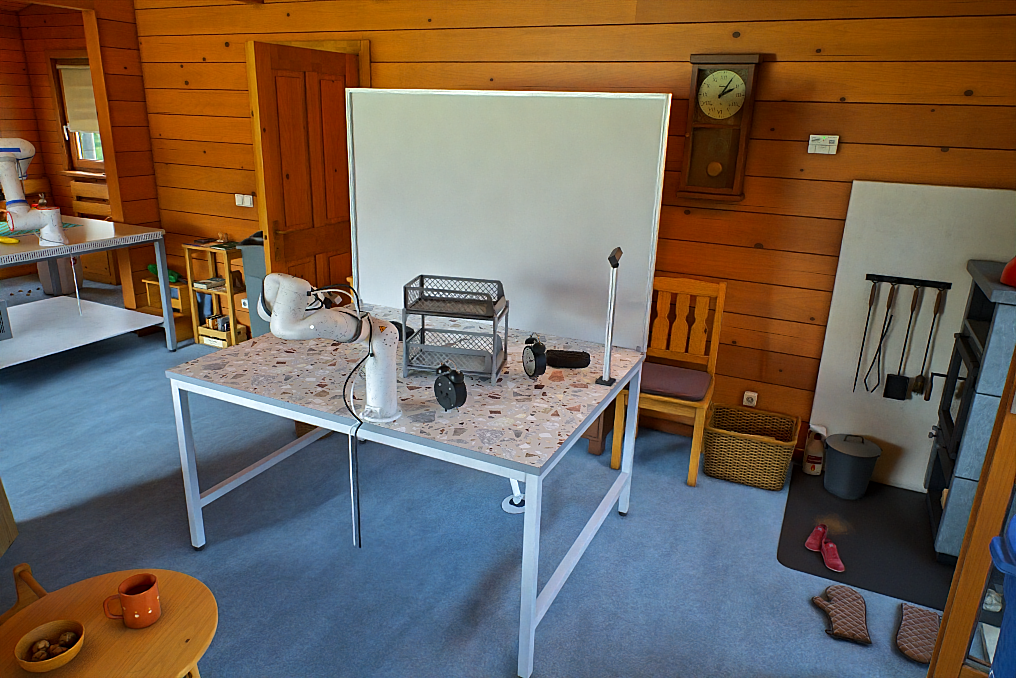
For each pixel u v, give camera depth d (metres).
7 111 6.908
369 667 2.198
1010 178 2.912
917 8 2.899
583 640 2.338
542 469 1.921
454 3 3.786
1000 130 2.884
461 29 3.808
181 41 4.715
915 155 3.039
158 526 2.892
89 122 6.837
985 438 2.588
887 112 3.042
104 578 1.769
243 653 2.238
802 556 2.819
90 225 4.729
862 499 3.258
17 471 3.282
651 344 3.625
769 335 3.516
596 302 2.902
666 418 3.884
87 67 6.606
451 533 2.905
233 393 2.378
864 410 3.354
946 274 3.054
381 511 3.048
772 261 3.416
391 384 2.141
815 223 3.286
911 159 3.049
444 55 3.893
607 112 2.674
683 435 3.853
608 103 2.663
